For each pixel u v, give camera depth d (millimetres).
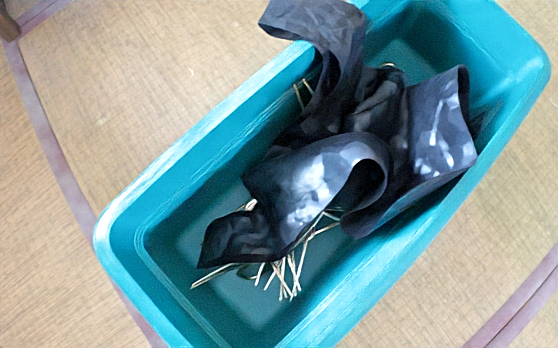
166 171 282
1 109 466
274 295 412
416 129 350
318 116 365
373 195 334
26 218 429
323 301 320
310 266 421
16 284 406
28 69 484
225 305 398
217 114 296
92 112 468
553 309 421
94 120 466
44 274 412
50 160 449
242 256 370
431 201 313
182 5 514
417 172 342
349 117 377
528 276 433
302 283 416
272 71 306
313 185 327
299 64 326
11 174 442
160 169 282
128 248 300
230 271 417
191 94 478
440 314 419
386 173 305
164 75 484
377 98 399
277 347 305
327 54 326
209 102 476
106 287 414
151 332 402
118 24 504
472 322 417
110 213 273
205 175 350
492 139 298
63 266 417
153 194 295
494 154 298
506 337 411
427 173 330
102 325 402
